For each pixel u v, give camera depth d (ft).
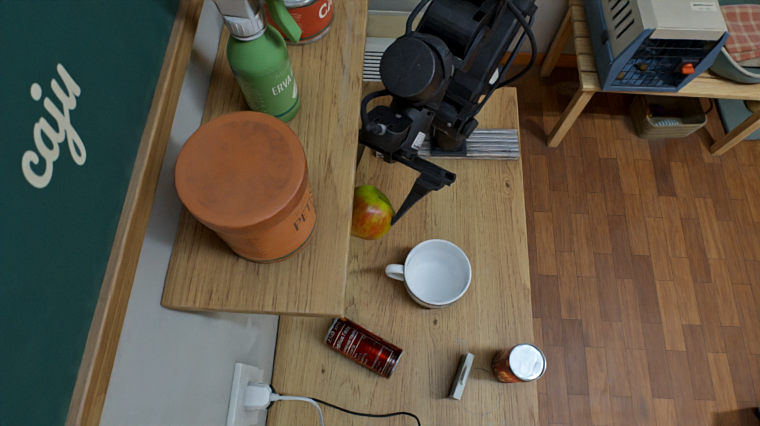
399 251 2.787
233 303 1.222
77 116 0.803
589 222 5.681
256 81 1.216
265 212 0.979
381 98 3.187
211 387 1.634
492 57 2.388
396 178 2.965
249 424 2.035
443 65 1.689
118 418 1.051
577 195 5.813
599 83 4.844
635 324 5.230
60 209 0.772
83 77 0.813
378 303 2.672
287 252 1.220
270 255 1.194
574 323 5.232
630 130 6.167
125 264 0.937
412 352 2.573
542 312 5.275
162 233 1.224
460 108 2.540
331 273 1.254
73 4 0.777
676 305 5.311
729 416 4.877
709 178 5.913
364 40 1.551
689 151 6.056
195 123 1.397
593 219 5.696
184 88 1.311
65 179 0.781
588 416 4.875
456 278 2.693
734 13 4.875
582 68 4.914
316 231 1.297
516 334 2.612
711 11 4.041
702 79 4.875
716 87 4.839
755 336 5.185
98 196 0.874
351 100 1.458
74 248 0.813
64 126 0.772
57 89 0.751
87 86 0.826
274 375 2.524
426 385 2.510
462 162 3.010
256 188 1.001
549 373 5.033
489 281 2.723
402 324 2.629
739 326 5.226
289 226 1.098
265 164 1.022
